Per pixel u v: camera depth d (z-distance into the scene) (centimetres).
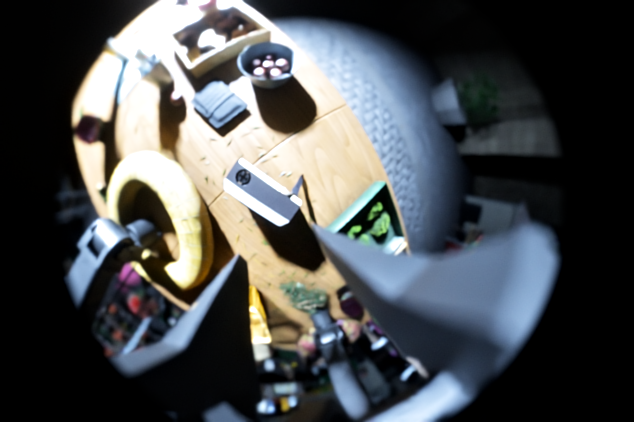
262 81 14.2
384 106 113.9
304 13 57.9
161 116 11.4
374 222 28.7
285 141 20.4
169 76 8.5
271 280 24.6
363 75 98.8
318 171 23.1
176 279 13.4
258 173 14.8
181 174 13.4
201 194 17.6
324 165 23.3
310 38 73.0
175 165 12.9
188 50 8.4
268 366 99.2
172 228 16.2
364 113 108.0
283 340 31.3
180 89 11.5
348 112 22.6
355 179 25.8
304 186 22.9
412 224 167.8
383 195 28.1
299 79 18.4
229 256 20.9
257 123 18.3
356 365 272.4
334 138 22.8
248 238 21.6
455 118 123.4
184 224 13.2
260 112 18.0
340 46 83.2
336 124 22.4
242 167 14.0
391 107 116.9
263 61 14.3
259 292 24.3
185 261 13.9
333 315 34.5
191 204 13.8
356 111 105.1
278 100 18.4
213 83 13.1
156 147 12.4
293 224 23.6
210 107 14.1
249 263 22.4
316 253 26.4
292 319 29.3
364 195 25.8
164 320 66.2
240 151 18.5
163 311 70.2
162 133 12.4
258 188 15.1
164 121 12.0
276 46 12.7
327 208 25.1
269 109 18.4
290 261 25.0
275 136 19.7
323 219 25.3
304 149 21.6
